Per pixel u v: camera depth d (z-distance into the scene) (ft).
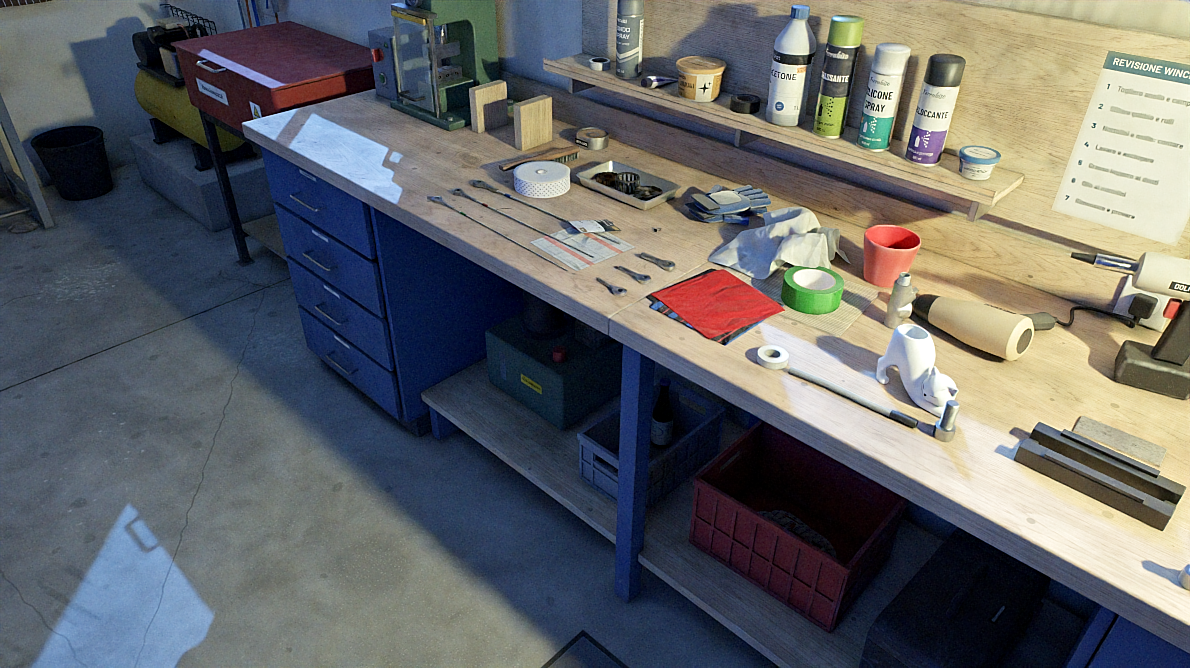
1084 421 4.191
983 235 5.422
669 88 6.490
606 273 5.463
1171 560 3.457
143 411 8.821
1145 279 4.158
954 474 3.883
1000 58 4.908
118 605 6.744
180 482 7.930
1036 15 4.682
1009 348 4.483
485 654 6.379
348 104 8.307
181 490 7.841
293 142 7.425
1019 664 5.710
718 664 6.315
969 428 4.162
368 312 7.730
